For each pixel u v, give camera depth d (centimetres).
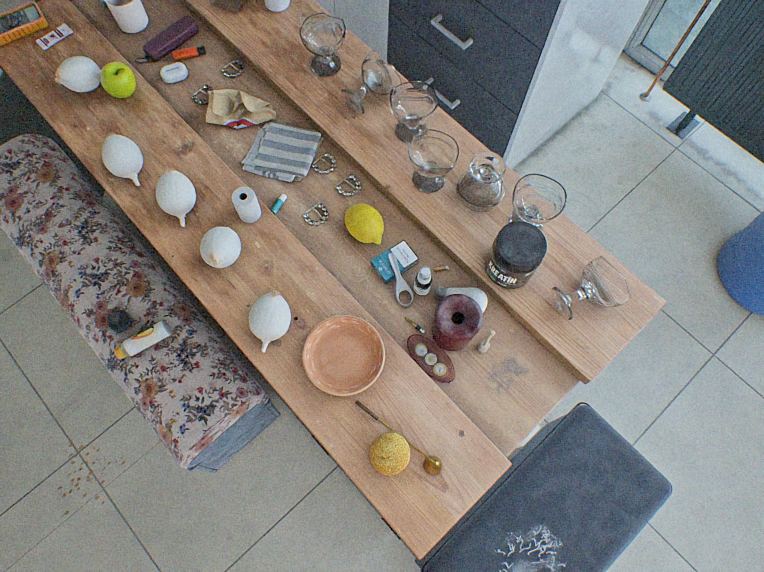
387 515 103.5
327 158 136.0
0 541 178.3
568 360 114.3
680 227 219.0
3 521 180.5
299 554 176.9
